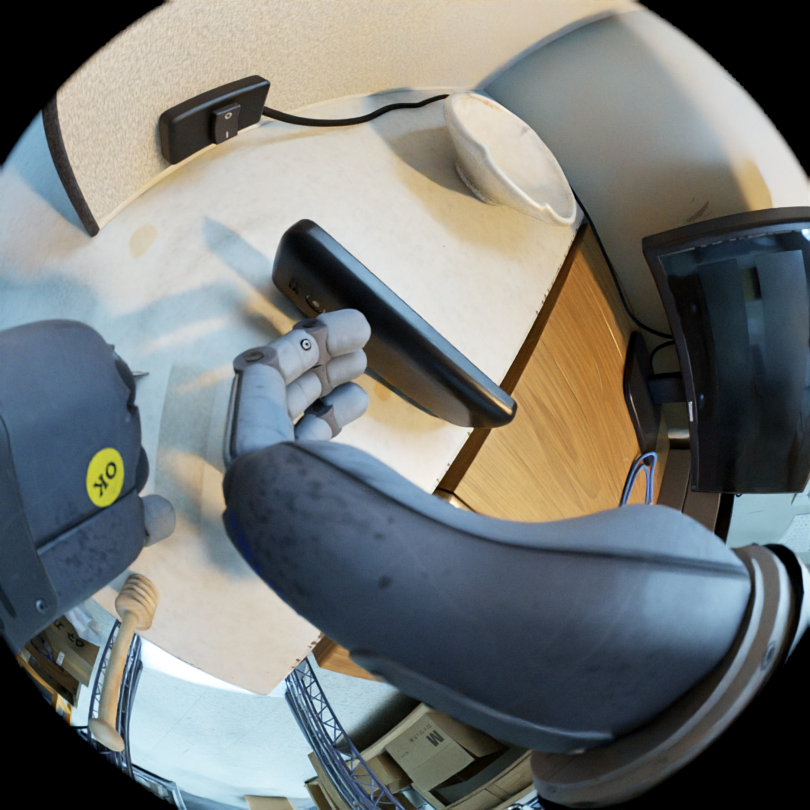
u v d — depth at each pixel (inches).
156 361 4.06
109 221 3.16
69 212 2.33
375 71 4.92
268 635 4.60
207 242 4.48
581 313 11.52
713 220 5.42
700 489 14.89
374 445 6.08
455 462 8.36
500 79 9.08
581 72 5.80
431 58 5.15
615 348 13.47
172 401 4.22
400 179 6.71
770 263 3.32
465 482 7.69
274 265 4.29
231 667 3.99
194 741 14.73
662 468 19.92
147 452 3.91
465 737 24.41
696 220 8.41
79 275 2.94
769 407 6.64
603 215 13.27
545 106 9.38
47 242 2.08
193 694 20.21
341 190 5.89
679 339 10.25
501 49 5.31
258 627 4.53
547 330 9.91
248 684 4.06
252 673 4.20
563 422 10.14
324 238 3.69
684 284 8.20
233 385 2.52
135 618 2.48
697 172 5.98
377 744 25.45
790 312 3.26
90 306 3.21
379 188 6.39
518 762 13.21
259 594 4.67
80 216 2.13
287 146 5.17
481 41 4.46
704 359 9.57
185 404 4.34
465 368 4.75
